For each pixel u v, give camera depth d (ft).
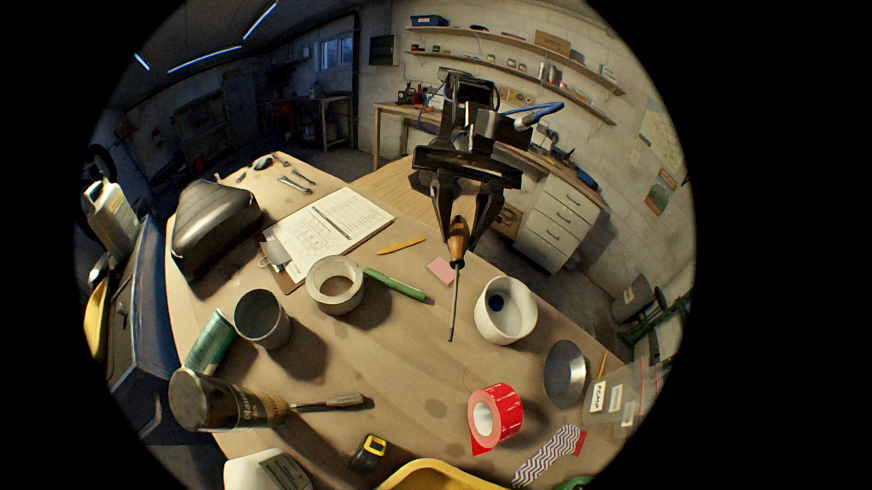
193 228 1.075
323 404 0.745
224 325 0.818
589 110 2.373
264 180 2.223
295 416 0.696
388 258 1.461
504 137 0.425
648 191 1.695
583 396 0.586
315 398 0.791
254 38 5.175
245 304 0.948
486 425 0.612
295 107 8.185
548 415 0.599
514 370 0.882
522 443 0.518
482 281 1.346
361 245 1.534
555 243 3.966
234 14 1.951
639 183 1.929
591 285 4.365
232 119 9.464
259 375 0.817
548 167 3.174
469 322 1.133
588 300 3.972
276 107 9.131
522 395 0.754
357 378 0.896
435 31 3.662
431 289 1.298
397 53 5.132
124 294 0.515
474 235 0.835
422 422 0.727
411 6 3.386
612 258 3.614
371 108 7.720
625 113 1.404
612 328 3.037
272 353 0.928
